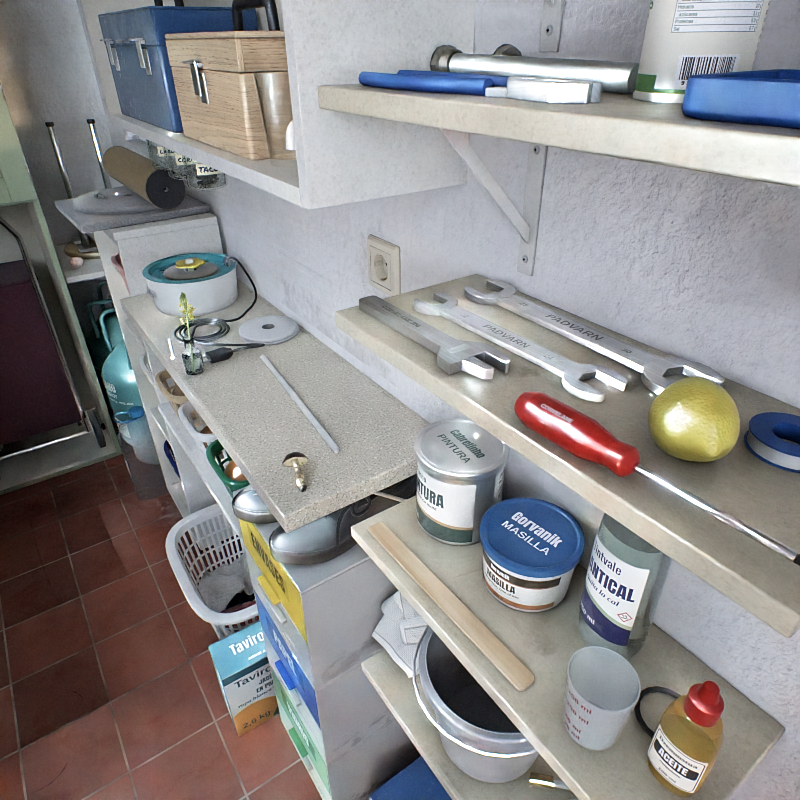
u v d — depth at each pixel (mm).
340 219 947
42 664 1550
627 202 513
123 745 1370
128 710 1441
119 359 2073
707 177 451
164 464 2029
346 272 987
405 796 1101
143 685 1497
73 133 2143
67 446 2354
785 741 552
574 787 510
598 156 523
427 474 707
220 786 1292
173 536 1602
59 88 2063
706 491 365
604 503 371
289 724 1322
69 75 2064
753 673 558
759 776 591
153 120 1001
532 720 553
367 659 939
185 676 1517
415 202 767
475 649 617
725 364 485
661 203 488
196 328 1218
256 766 1327
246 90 670
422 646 773
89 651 1582
